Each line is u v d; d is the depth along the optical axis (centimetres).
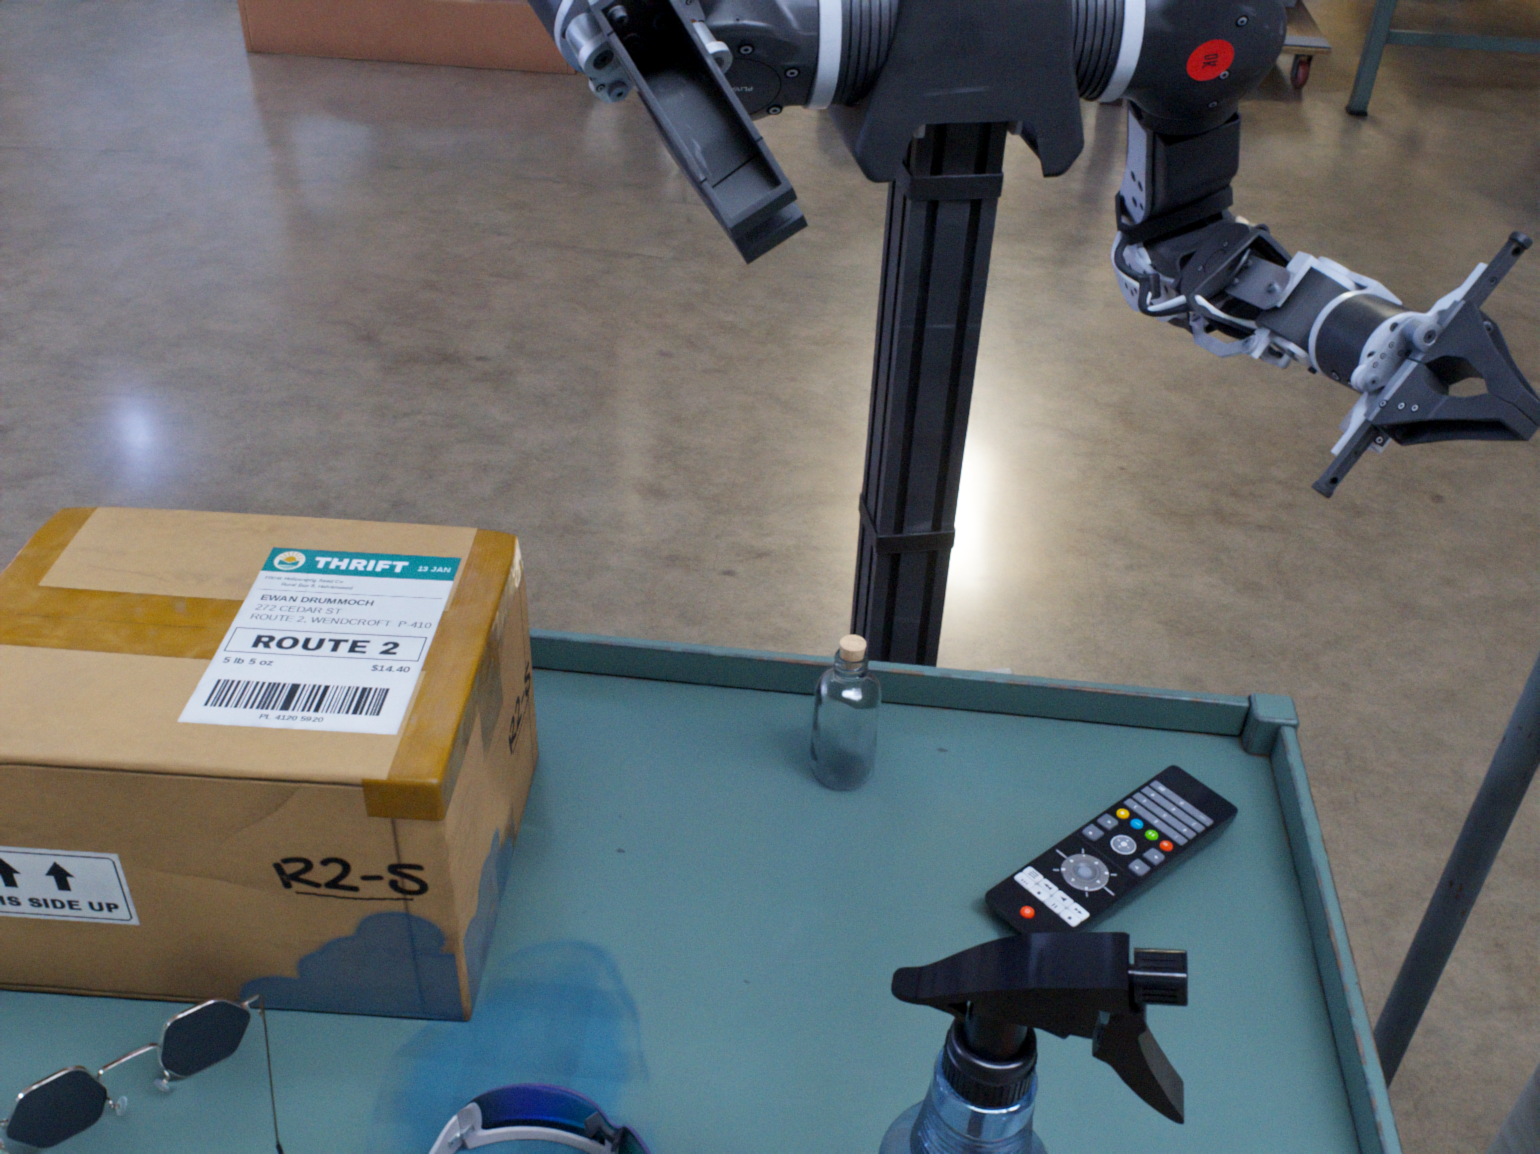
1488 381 81.6
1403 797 209.7
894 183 104.5
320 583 78.9
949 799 91.6
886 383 110.4
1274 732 94.5
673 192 371.4
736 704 97.9
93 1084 70.8
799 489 266.8
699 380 296.8
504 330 310.7
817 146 399.5
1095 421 289.4
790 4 89.9
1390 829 204.6
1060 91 94.7
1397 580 251.0
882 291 109.5
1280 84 453.3
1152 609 242.3
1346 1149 73.4
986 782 92.9
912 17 90.4
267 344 302.4
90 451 268.7
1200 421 290.8
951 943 82.7
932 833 89.3
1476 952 188.0
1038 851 88.4
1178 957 49.7
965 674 96.7
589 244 345.6
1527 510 269.5
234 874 71.6
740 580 244.7
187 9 474.9
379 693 72.1
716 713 97.1
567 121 407.9
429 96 419.7
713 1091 74.7
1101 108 430.8
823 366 303.1
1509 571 254.2
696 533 254.9
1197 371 306.9
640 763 93.2
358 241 342.6
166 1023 71.8
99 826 70.2
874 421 116.3
